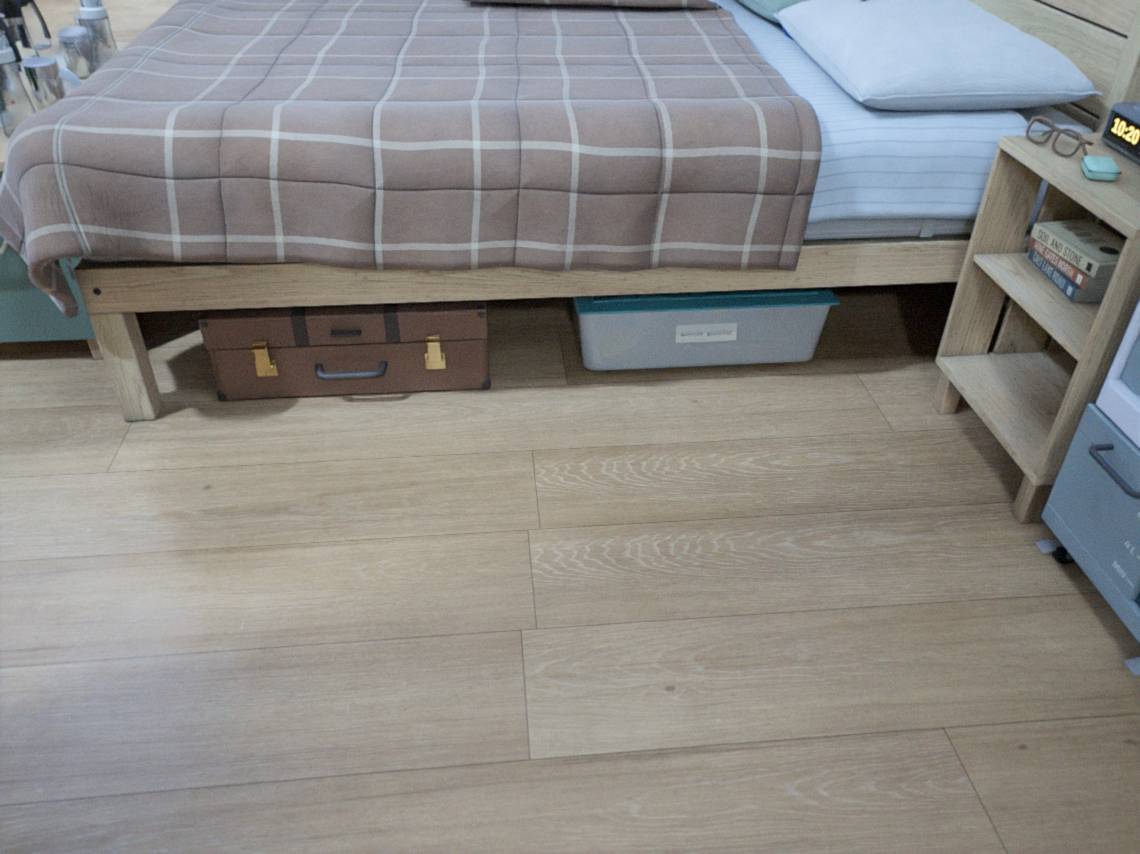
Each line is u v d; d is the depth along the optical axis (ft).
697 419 6.158
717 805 3.872
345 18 7.281
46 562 5.002
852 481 5.639
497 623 4.675
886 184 5.567
